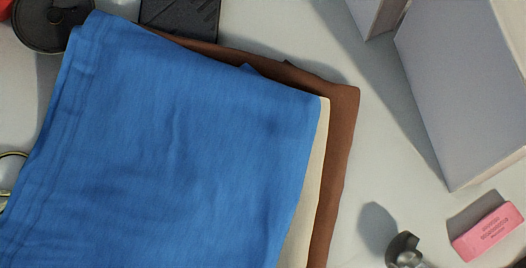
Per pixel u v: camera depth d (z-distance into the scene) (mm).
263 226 539
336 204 560
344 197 568
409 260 538
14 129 583
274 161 543
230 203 545
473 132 483
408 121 582
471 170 507
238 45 598
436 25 492
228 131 553
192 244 536
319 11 604
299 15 604
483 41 425
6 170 575
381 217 565
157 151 557
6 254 545
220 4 599
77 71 574
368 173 573
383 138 579
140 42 570
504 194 568
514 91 405
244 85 550
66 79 574
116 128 564
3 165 576
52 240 550
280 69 574
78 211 557
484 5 410
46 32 583
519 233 561
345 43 598
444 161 559
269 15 604
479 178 542
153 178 551
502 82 416
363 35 593
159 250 536
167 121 561
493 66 422
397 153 576
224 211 543
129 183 554
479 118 465
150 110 563
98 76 571
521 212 565
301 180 542
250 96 549
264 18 603
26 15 585
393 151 577
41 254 544
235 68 558
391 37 599
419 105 579
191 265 533
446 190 569
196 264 534
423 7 508
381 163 574
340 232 562
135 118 564
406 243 531
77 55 573
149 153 557
